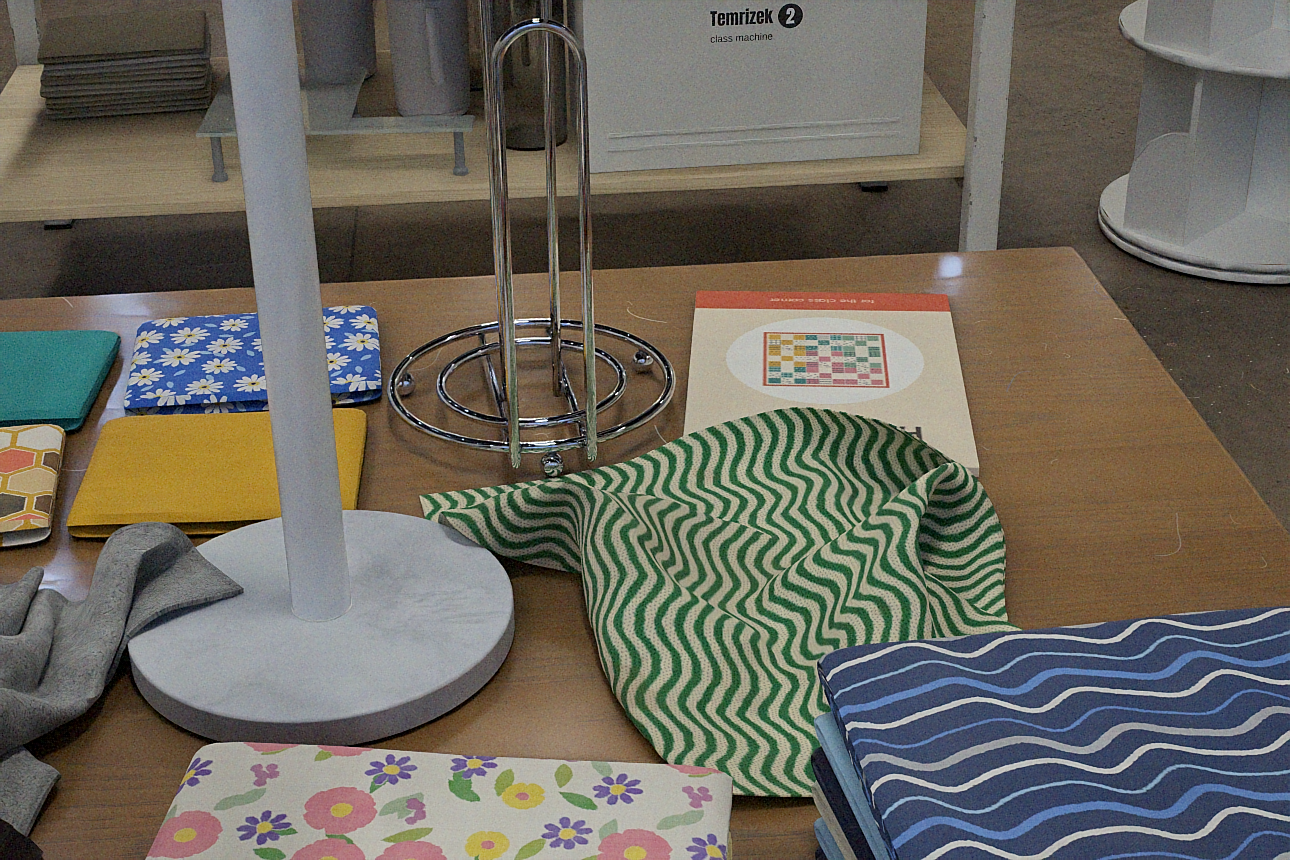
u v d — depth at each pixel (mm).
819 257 3142
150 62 2887
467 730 788
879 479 957
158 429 992
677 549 876
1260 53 2929
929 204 3340
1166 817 602
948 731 642
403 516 907
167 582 851
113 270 3131
